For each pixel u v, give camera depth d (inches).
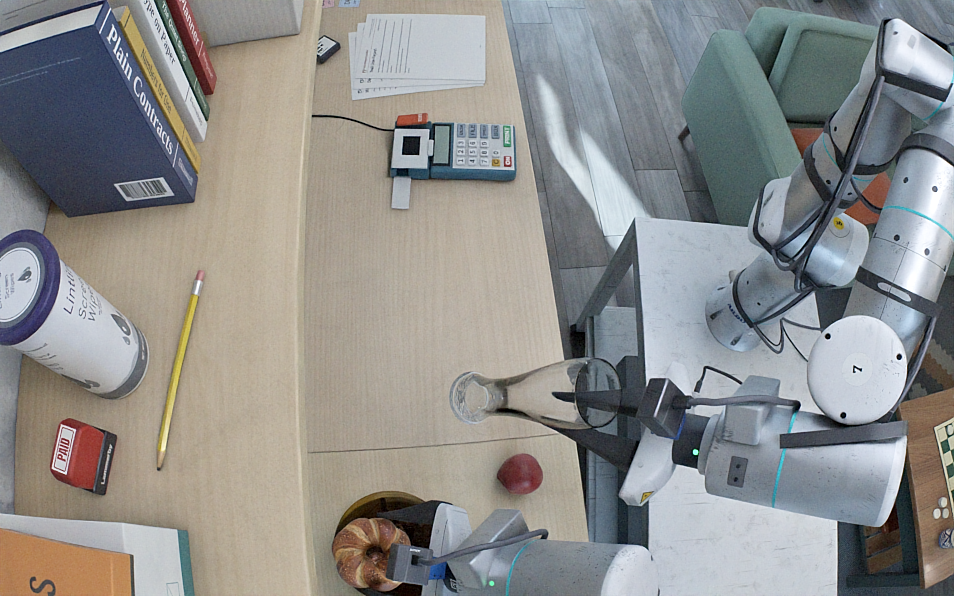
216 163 21.32
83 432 14.75
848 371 18.50
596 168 90.29
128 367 16.71
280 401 17.96
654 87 98.25
